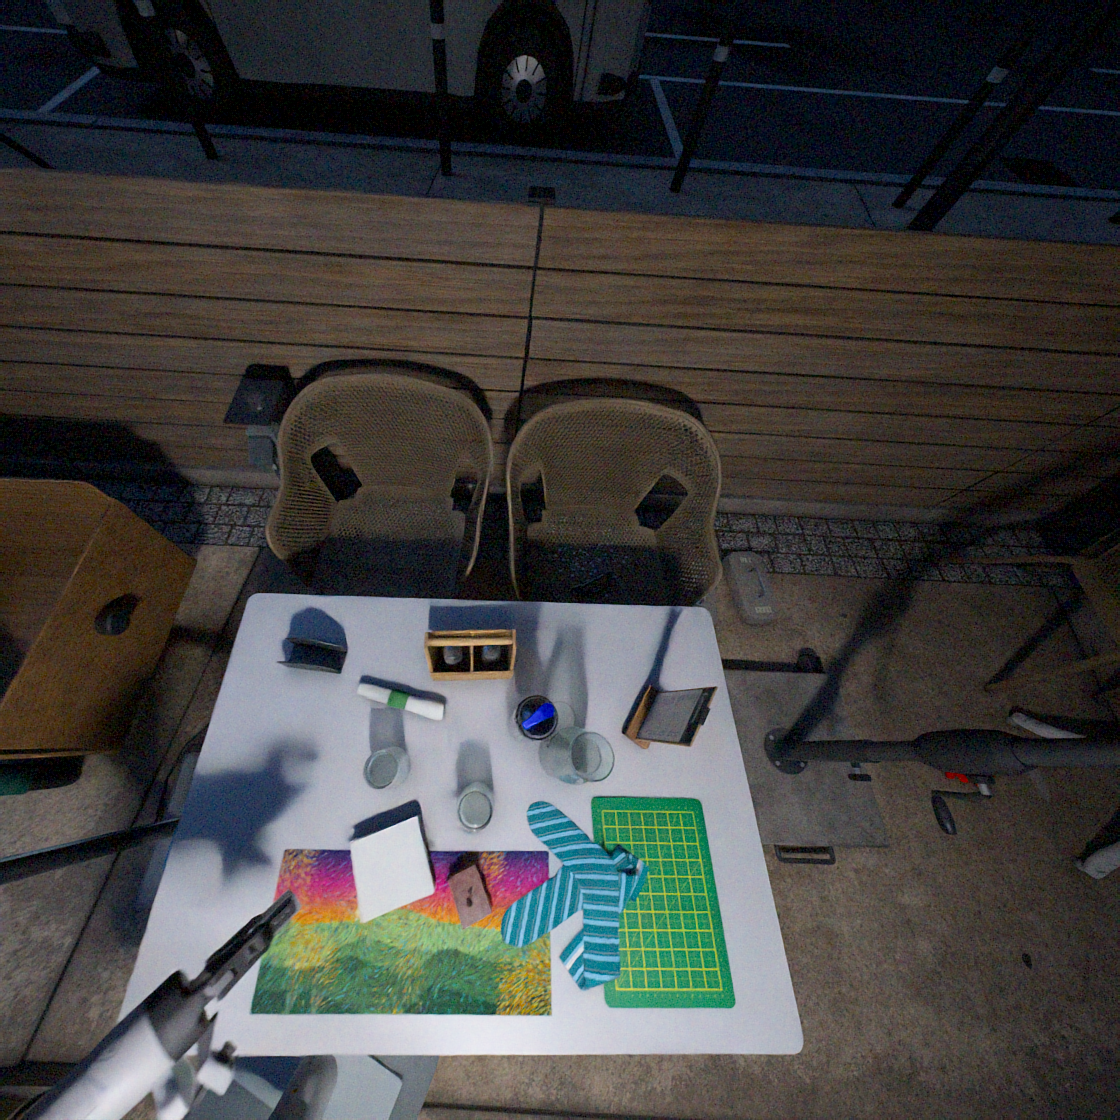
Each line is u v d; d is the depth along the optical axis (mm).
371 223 924
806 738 1428
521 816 766
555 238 938
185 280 1054
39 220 943
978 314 1061
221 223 935
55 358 1290
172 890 697
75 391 1411
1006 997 1210
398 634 908
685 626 945
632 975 671
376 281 1039
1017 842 1387
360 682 860
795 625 1700
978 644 1697
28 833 1284
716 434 1487
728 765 819
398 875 692
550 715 618
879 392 1294
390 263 999
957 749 866
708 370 1246
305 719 824
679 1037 644
